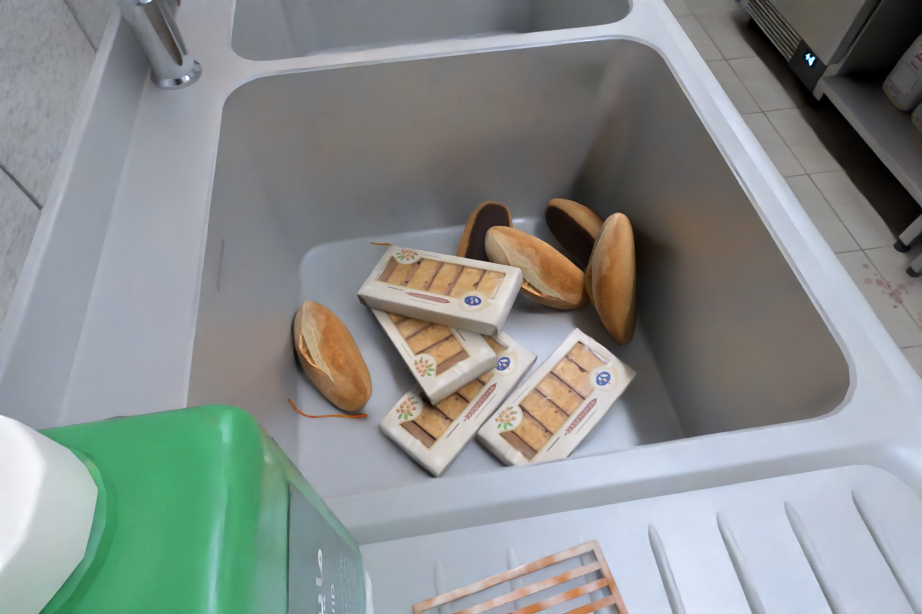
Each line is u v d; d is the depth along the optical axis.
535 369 0.721
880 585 0.334
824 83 1.759
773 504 0.360
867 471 0.371
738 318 0.538
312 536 0.216
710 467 0.368
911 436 0.377
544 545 0.349
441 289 0.700
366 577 0.340
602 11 0.765
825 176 1.751
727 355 0.562
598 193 0.821
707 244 0.576
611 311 0.688
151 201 0.510
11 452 0.124
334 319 0.703
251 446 0.163
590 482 0.364
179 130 0.564
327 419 0.688
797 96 1.969
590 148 0.769
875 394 0.394
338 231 0.825
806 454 0.371
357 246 0.838
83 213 0.458
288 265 0.764
